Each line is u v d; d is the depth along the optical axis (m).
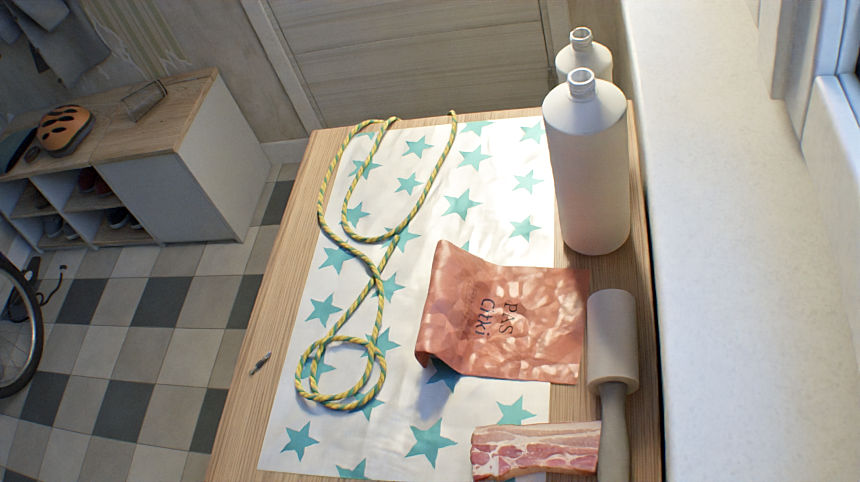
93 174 2.102
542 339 0.699
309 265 0.848
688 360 0.352
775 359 0.338
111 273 2.189
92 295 2.141
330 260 0.843
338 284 0.815
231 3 1.788
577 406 0.643
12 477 1.713
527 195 0.833
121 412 1.793
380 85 1.992
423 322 0.691
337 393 0.717
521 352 0.694
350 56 1.912
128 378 1.869
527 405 0.657
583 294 0.722
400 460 0.650
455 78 1.938
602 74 0.750
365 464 0.656
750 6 0.497
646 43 0.532
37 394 1.913
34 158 1.923
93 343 1.996
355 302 0.782
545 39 1.785
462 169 0.890
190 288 2.043
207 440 1.672
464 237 0.815
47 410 1.860
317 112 2.113
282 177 2.271
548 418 0.642
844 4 0.316
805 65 0.371
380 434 0.674
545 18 1.728
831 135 0.336
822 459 0.294
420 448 0.654
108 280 2.170
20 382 1.880
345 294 0.803
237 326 1.898
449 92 1.985
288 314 0.805
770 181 0.414
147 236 2.183
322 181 0.943
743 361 0.343
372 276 0.801
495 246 0.795
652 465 0.585
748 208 0.405
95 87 2.106
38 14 1.669
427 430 0.665
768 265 0.375
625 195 0.689
